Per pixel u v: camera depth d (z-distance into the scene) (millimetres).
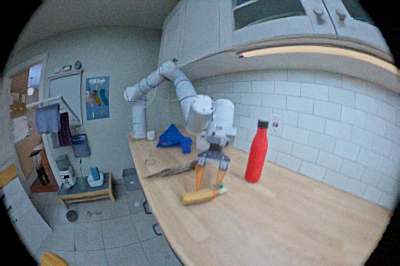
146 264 533
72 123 946
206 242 209
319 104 364
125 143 1503
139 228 907
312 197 296
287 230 203
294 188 374
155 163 576
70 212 672
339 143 294
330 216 175
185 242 207
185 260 159
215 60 548
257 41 295
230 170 547
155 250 701
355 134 215
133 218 1015
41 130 423
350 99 216
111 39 952
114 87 1225
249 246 187
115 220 906
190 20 551
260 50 333
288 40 223
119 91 1283
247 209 311
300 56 287
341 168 279
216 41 423
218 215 296
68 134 773
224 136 415
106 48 965
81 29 577
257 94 643
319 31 117
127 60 1211
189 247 194
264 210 297
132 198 1320
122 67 1205
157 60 1460
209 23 436
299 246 139
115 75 1183
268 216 271
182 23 616
